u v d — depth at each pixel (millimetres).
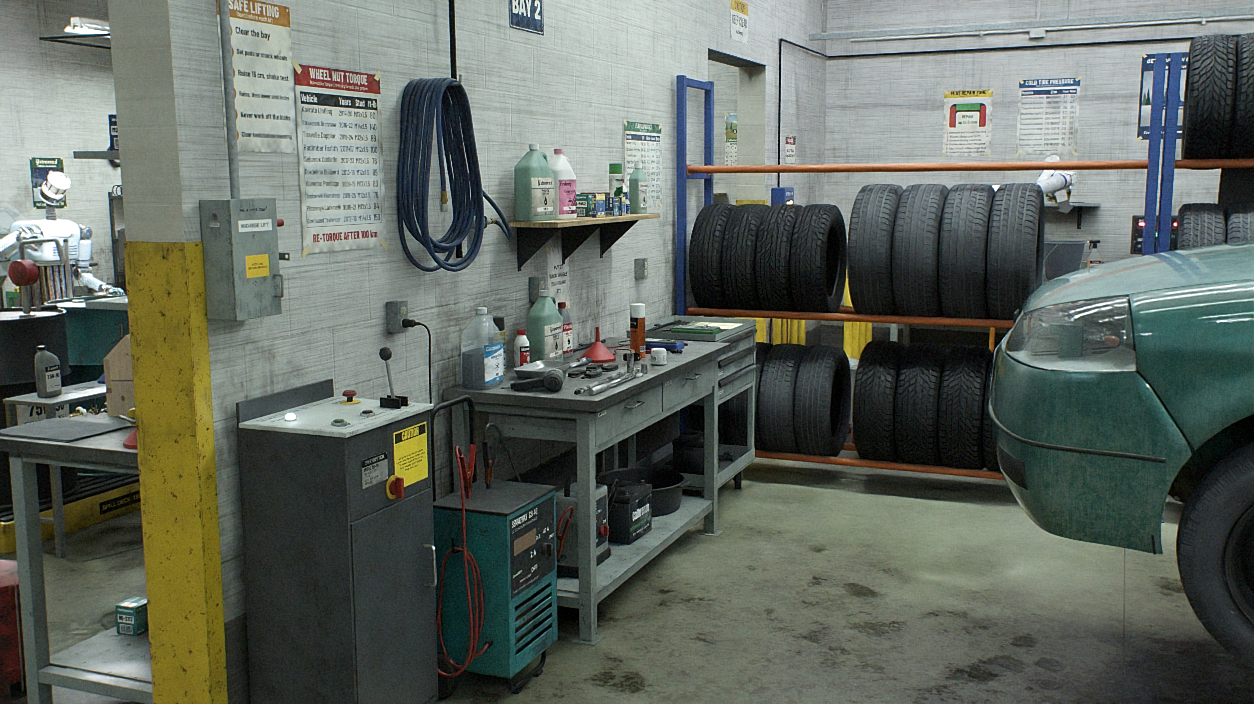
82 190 13516
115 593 4780
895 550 5241
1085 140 8781
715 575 4923
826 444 6237
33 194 12924
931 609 4534
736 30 7274
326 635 3246
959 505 5947
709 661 4058
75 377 5953
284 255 3293
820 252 6060
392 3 3905
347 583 3194
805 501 6028
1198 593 2885
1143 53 8556
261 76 3335
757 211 6320
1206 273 3049
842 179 9510
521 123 4768
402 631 3436
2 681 3789
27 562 3612
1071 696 3789
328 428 3178
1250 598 2888
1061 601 4620
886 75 9268
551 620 3972
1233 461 2863
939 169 5880
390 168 3937
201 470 3188
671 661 4059
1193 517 2876
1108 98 8685
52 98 13098
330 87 3619
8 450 3521
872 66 9300
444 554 3749
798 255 6095
